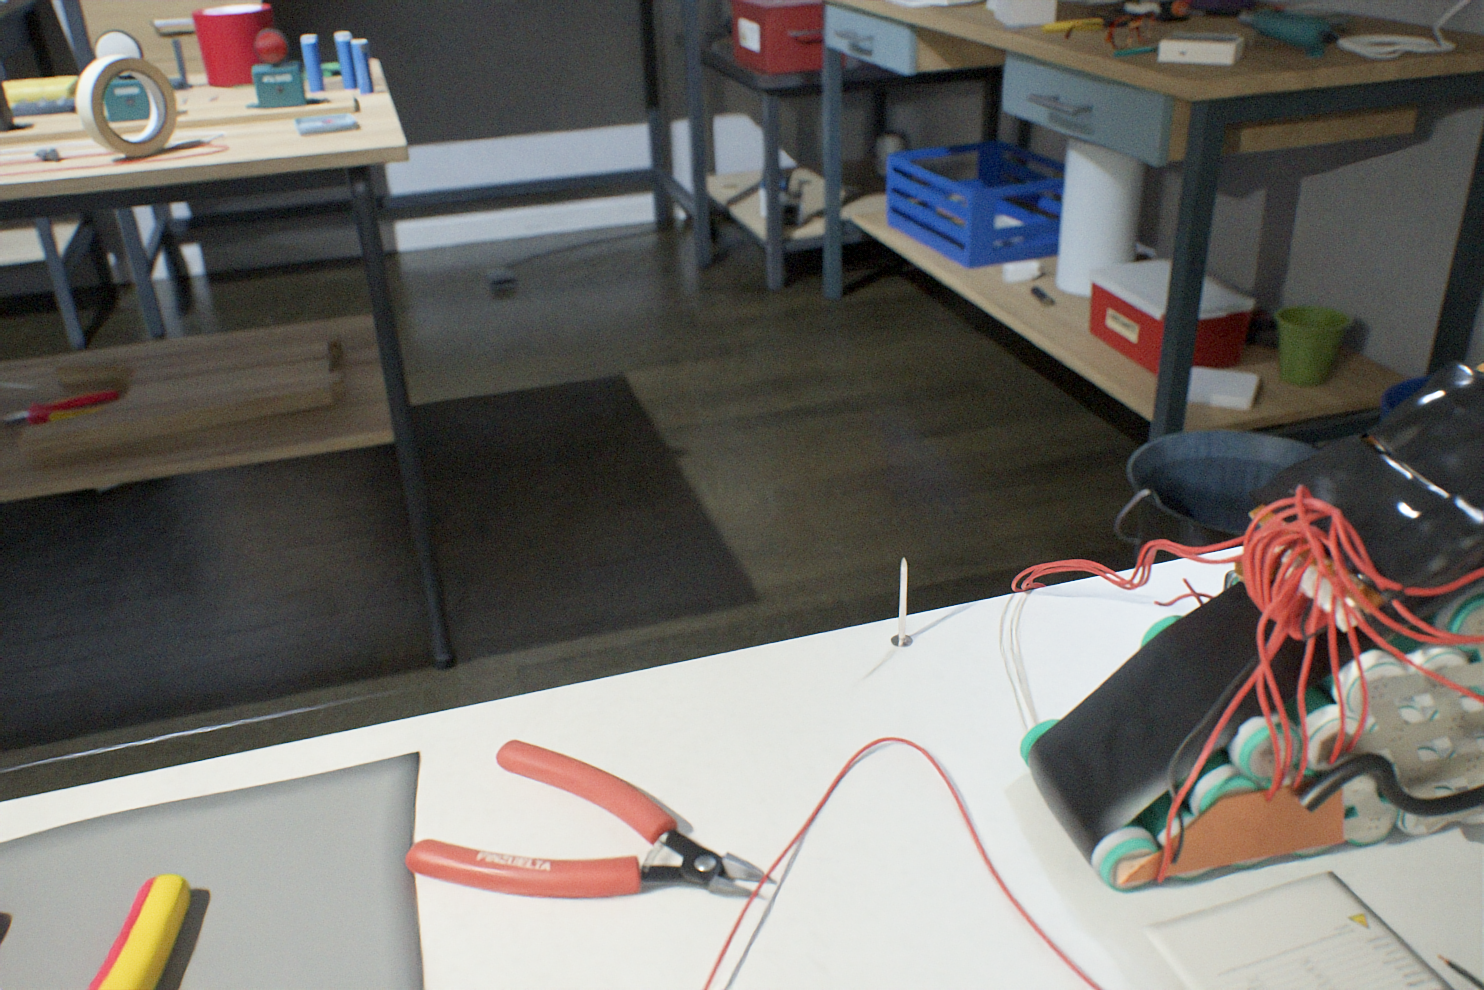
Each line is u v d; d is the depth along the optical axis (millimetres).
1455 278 1963
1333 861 440
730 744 509
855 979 403
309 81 1800
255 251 3670
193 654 1904
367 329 2098
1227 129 1790
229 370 1870
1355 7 2139
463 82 3643
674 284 3400
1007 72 2133
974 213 2659
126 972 392
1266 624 438
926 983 400
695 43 3233
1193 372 2113
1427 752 429
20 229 3363
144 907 418
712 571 2064
